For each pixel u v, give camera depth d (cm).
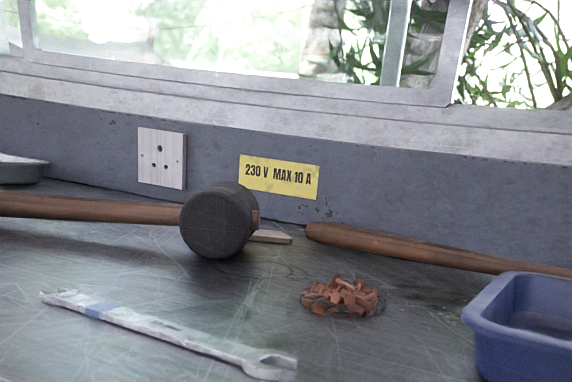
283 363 27.7
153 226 59.1
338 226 57.2
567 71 342.6
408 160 63.7
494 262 50.5
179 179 74.9
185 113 77.6
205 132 72.7
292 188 69.9
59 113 80.8
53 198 49.7
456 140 65.1
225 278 42.7
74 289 34.2
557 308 38.7
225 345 28.4
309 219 70.1
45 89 85.6
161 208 49.7
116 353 27.3
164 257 46.8
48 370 24.9
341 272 48.9
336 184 67.6
